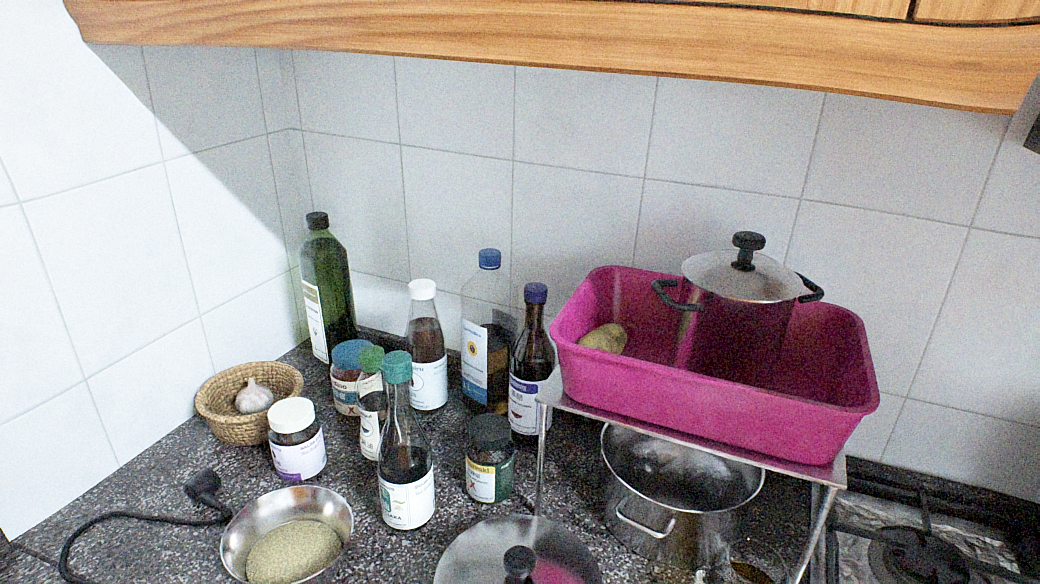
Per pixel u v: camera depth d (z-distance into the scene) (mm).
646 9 412
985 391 735
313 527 724
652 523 696
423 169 936
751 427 595
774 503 814
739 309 597
